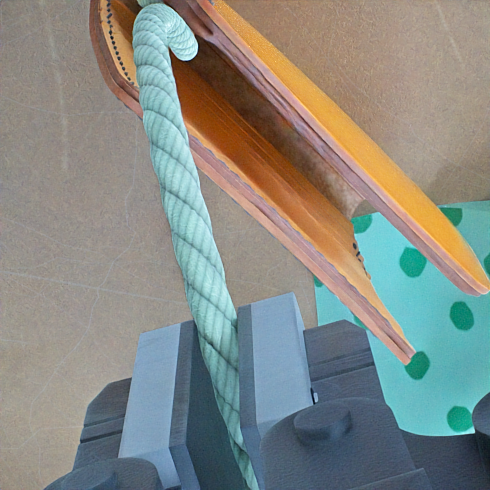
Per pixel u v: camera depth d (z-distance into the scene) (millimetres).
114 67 268
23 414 382
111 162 352
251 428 120
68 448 391
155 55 171
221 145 299
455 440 115
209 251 150
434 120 369
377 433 109
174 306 377
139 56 172
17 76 335
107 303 372
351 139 287
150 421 127
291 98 265
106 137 348
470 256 311
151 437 124
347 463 106
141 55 172
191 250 150
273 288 382
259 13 342
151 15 187
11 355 372
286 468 108
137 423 128
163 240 366
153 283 372
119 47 289
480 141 375
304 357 138
